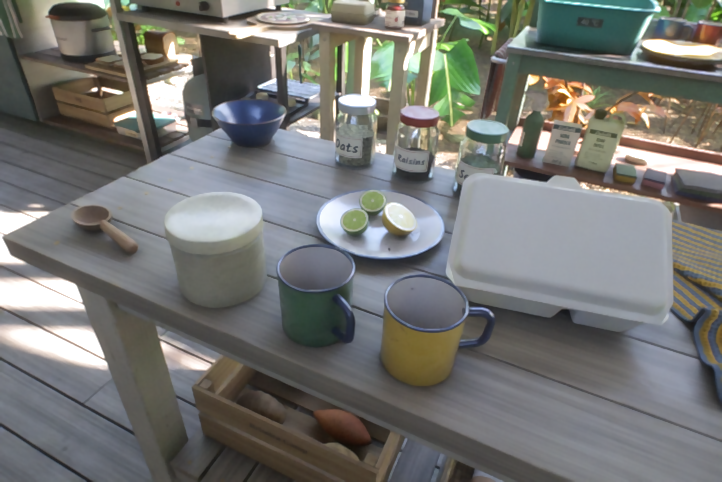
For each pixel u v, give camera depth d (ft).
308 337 1.699
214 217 1.822
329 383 1.644
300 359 1.683
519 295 1.776
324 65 6.321
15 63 8.309
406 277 1.651
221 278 1.795
